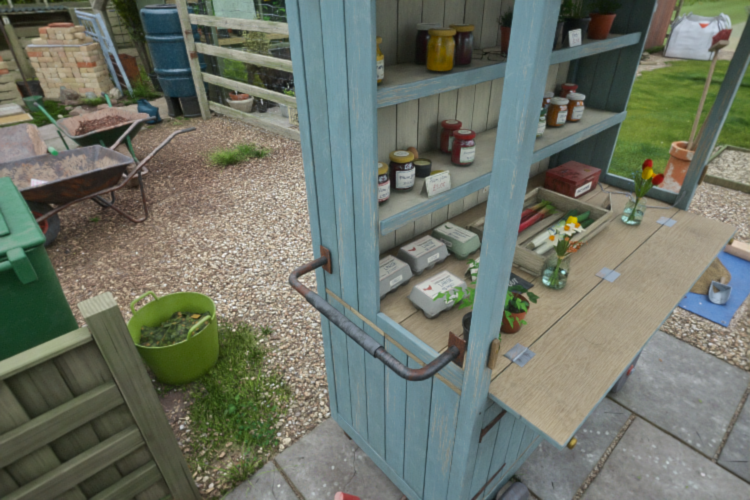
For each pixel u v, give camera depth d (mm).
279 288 2729
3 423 1055
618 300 1272
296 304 2611
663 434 1854
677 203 1718
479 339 882
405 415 1261
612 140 1868
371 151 925
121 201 3777
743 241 3150
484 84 1513
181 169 4394
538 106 641
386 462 1487
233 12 5755
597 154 1937
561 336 1149
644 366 2171
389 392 1277
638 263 1429
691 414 1937
